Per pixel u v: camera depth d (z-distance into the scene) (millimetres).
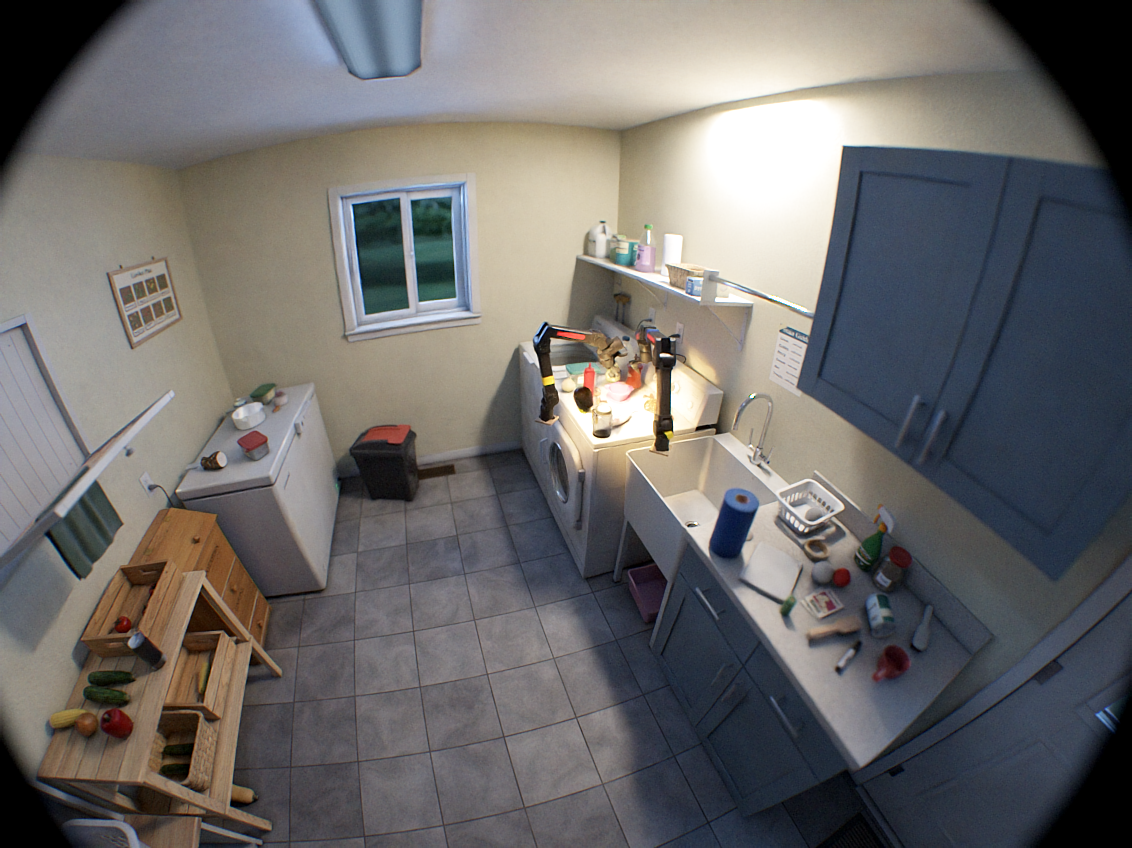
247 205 1788
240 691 1208
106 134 735
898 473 1066
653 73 1130
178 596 1083
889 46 545
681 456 1906
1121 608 403
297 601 2002
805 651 899
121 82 511
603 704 1635
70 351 906
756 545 1244
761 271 1511
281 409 2147
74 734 579
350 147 1838
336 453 2885
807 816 1092
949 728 810
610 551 2183
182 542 1322
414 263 2485
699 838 1097
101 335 1078
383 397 2789
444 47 896
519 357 2909
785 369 1512
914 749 923
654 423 1662
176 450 1632
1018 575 670
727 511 1129
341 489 2881
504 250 2508
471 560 2369
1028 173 364
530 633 1963
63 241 808
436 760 1380
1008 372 513
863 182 717
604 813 1215
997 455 558
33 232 665
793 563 1145
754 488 1655
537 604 2118
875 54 605
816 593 1049
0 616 515
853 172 726
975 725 735
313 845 989
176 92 694
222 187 1666
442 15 691
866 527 1195
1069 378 397
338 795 1183
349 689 1610
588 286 2823
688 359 2185
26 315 666
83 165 822
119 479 1165
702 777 1312
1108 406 335
